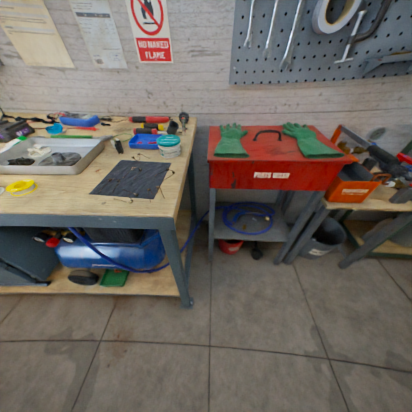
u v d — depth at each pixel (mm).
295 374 856
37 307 1085
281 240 1022
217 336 953
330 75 744
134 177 509
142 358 900
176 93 832
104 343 948
